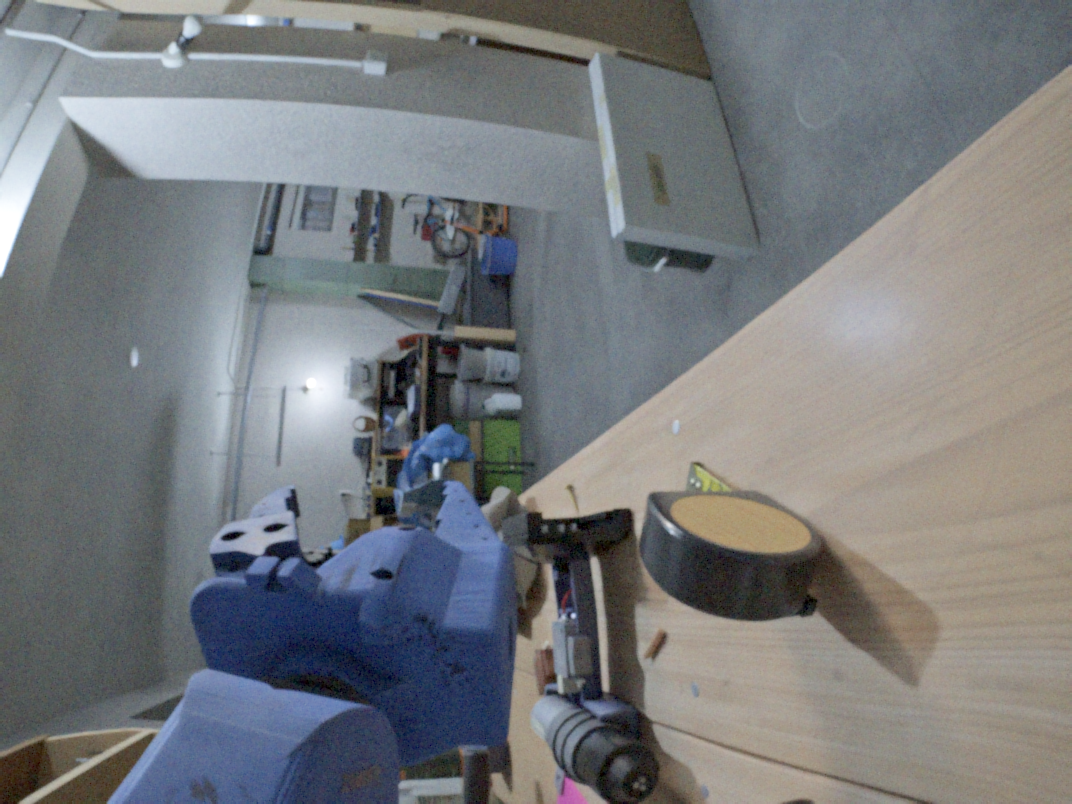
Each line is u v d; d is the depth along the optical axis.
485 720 0.106
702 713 0.293
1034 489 0.133
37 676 1.575
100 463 2.191
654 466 0.374
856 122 1.252
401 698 0.104
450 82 1.673
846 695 0.196
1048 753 0.119
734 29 1.757
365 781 0.076
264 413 4.730
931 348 0.174
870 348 0.203
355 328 5.212
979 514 0.151
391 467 4.239
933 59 0.997
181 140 1.560
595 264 3.038
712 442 0.309
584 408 3.100
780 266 1.573
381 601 0.100
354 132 1.643
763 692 0.246
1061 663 0.119
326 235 5.443
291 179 1.813
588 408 3.041
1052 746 0.118
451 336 5.448
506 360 4.525
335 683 0.097
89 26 1.479
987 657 0.141
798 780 0.212
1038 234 0.133
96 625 2.064
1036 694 0.124
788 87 1.504
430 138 1.699
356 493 4.735
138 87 1.377
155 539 2.870
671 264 1.931
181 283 3.151
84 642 1.938
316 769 0.063
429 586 0.111
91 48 1.377
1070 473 0.123
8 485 1.481
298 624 0.101
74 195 1.485
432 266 5.644
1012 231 0.141
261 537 0.119
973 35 0.895
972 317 0.158
